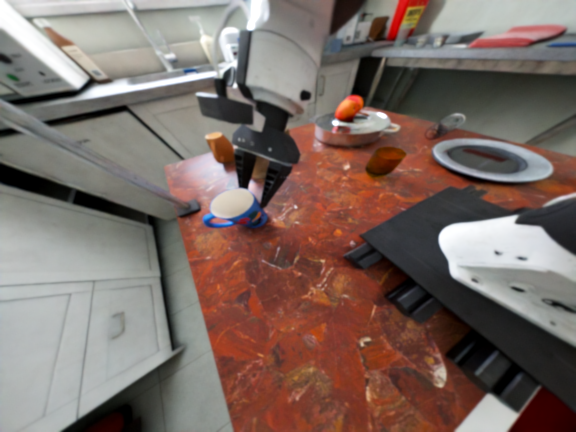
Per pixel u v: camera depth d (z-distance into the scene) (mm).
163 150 735
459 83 926
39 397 335
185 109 642
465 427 155
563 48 443
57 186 829
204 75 602
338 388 177
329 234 308
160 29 718
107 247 697
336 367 188
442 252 227
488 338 164
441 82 980
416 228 256
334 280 252
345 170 439
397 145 503
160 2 655
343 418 163
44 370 362
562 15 611
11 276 415
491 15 720
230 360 199
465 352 177
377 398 170
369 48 788
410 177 398
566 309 152
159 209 1025
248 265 280
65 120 543
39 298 431
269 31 121
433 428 155
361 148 509
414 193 361
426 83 1037
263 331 216
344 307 227
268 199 263
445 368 180
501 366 154
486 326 170
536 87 748
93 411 593
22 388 327
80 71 661
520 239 155
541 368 148
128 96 518
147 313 643
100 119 549
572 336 155
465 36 666
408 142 510
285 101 163
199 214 372
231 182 445
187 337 719
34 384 341
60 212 634
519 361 152
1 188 527
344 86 930
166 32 733
